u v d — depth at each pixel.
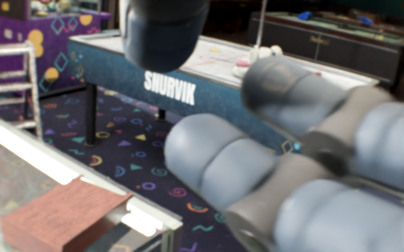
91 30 3.900
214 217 2.278
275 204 0.065
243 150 0.074
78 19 3.719
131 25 0.077
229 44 3.057
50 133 3.047
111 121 3.422
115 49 2.405
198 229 2.153
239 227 0.071
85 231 0.561
